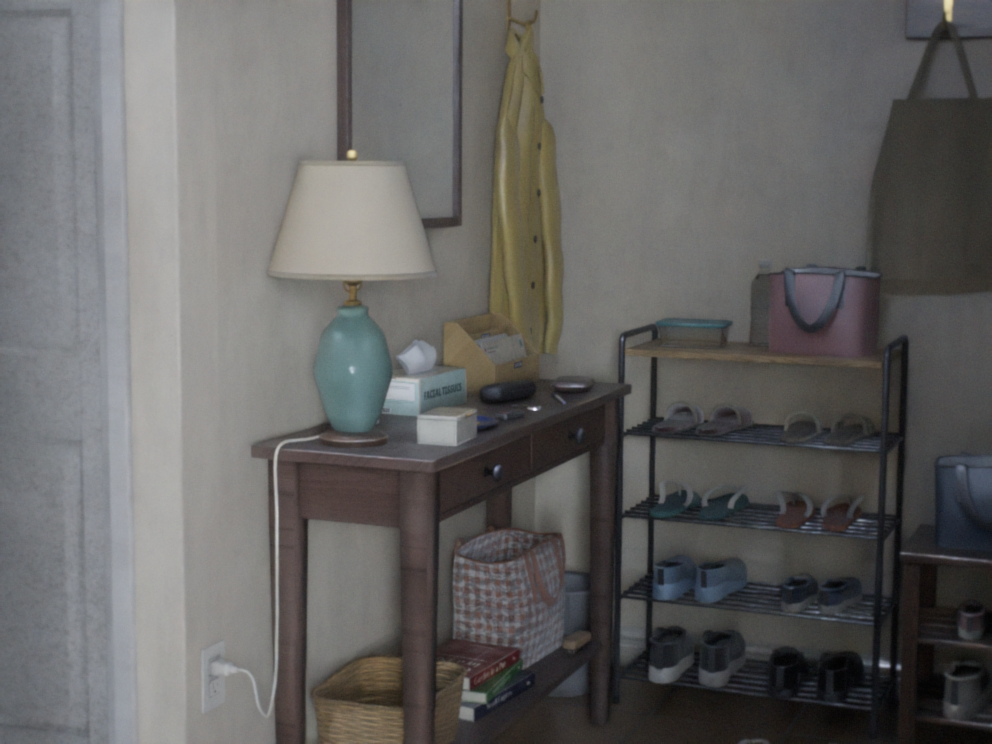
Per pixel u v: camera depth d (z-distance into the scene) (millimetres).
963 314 3855
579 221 4195
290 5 3004
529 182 3945
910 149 3796
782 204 3990
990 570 3897
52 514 2970
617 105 4122
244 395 2927
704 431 3832
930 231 3799
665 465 4179
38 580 2999
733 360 3766
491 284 3883
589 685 4047
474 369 3570
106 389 2774
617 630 3951
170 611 2791
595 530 3764
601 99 4136
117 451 2777
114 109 2704
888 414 3651
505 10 3957
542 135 4066
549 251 4105
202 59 2743
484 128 3876
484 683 3318
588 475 4262
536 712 3906
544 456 3362
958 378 3876
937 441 3911
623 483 4228
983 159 3736
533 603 3578
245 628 2974
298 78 3045
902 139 3815
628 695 4037
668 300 4127
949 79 3809
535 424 3196
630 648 4256
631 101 4107
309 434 3020
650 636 4206
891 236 3839
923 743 3713
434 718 2889
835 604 3790
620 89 4114
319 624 3238
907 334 3910
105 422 2784
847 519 3811
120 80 2696
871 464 3977
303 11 3049
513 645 3545
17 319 2952
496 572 3531
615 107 4124
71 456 2944
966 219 3773
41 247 2914
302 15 3047
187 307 2741
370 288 3367
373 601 3458
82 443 2924
